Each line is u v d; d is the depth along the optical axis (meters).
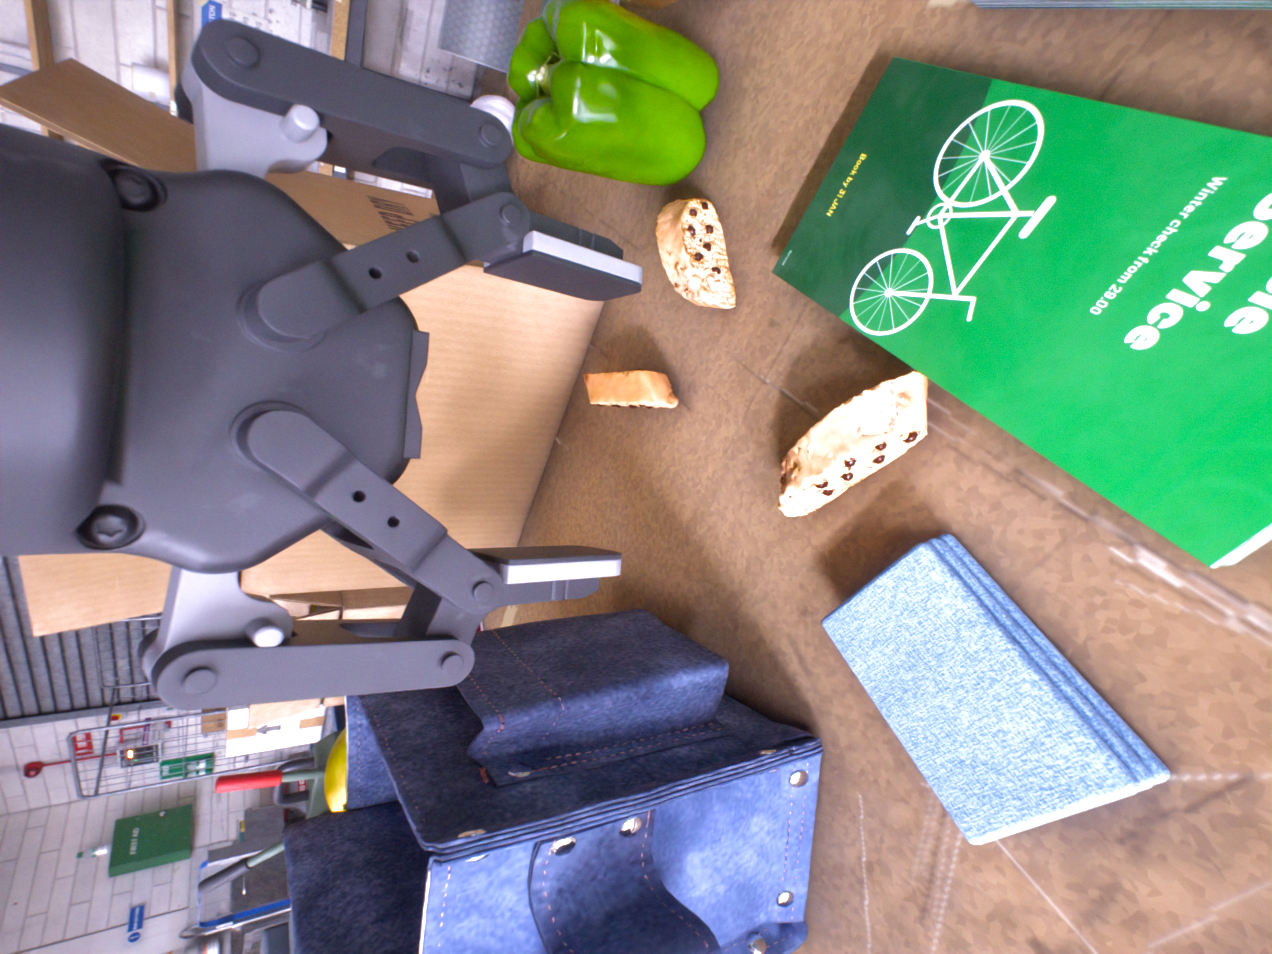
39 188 0.085
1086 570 0.208
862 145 0.266
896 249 0.251
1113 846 0.201
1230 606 0.179
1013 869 0.225
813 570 0.303
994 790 0.211
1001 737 0.209
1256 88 0.177
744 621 0.342
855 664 0.258
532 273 0.172
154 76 2.292
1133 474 0.185
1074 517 0.211
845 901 0.284
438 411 0.475
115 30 2.327
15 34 2.245
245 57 0.114
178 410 0.113
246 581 0.506
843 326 0.291
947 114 0.235
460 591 0.148
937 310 0.237
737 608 0.347
